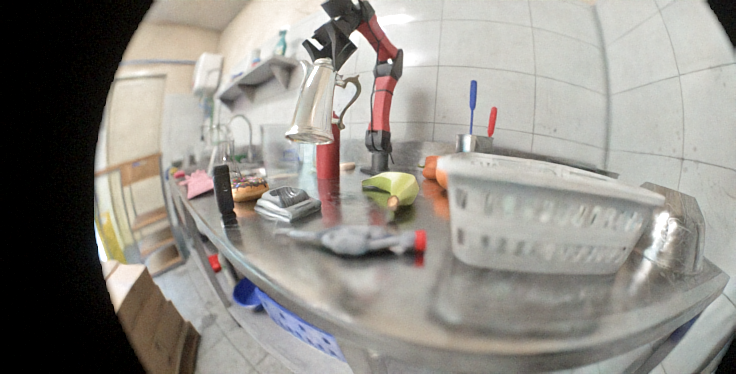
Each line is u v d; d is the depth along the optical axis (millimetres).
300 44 757
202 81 779
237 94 935
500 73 628
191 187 252
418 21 628
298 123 288
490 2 537
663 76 192
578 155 631
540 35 537
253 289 645
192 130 1100
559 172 405
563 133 628
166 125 628
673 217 119
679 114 173
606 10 317
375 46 489
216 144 1216
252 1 718
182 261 586
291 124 292
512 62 604
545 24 513
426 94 711
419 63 682
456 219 173
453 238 191
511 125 672
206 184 287
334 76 332
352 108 789
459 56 643
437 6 590
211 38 789
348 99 782
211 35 758
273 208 221
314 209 272
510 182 138
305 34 735
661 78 204
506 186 140
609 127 553
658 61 188
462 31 609
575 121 602
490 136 598
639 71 296
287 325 488
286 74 793
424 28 634
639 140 377
